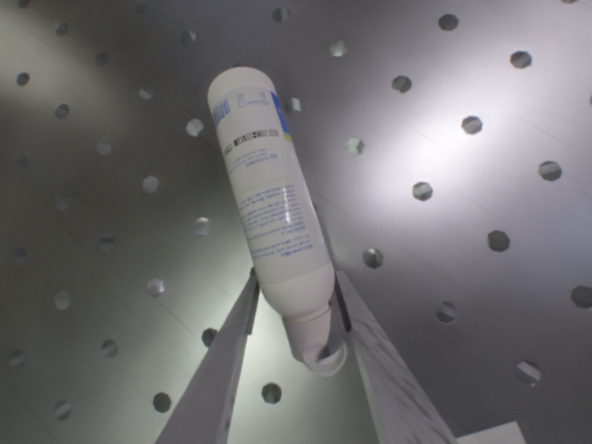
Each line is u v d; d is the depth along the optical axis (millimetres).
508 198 111
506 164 113
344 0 132
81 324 131
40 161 146
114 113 143
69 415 130
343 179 122
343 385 111
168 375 122
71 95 148
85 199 139
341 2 133
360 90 126
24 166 153
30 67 155
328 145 125
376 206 118
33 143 148
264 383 116
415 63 124
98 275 133
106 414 124
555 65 115
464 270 110
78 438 124
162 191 133
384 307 113
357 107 125
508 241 110
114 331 128
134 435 121
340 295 92
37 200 143
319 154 125
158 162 136
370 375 60
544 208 109
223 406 55
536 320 105
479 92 118
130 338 127
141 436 120
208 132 134
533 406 101
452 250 112
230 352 69
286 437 112
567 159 110
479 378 105
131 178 137
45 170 145
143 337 126
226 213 127
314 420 111
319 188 123
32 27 158
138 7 152
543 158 111
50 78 152
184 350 122
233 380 62
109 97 145
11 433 129
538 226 109
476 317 108
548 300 105
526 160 112
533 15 119
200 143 134
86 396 126
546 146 112
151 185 142
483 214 112
